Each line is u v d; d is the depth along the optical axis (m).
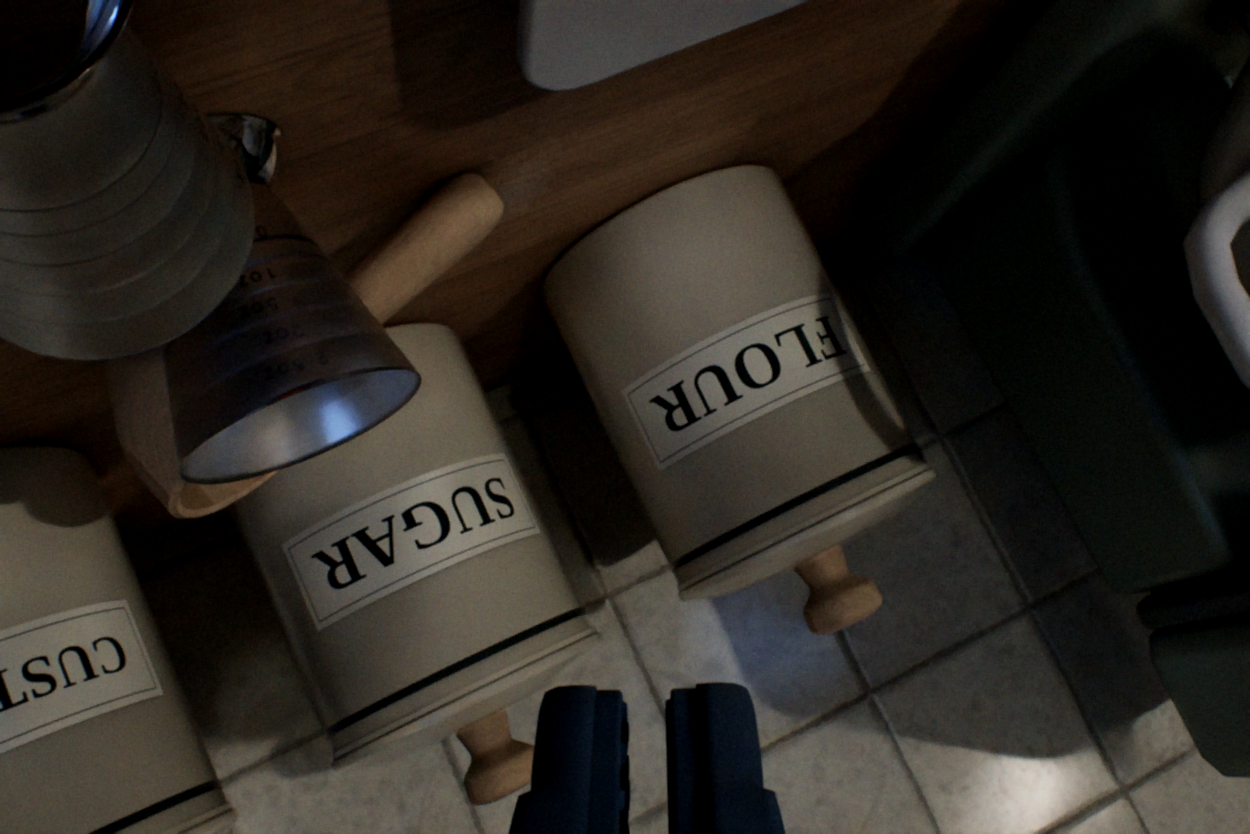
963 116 0.486
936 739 0.615
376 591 0.417
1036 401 0.567
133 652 0.387
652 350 0.441
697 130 0.406
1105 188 0.512
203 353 0.250
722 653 0.607
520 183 0.379
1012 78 0.449
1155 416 0.504
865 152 0.523
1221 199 0.351
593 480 0.617
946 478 0.652
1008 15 0.442
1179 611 0.527
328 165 0.309
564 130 0.356
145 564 0.569
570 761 0.141
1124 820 0.622
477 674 0.414
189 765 0.387
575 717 0.148
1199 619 0.518
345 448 0.426
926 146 0.521
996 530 0.649
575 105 0.343
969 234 0.566
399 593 0.417
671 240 0.440
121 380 0.318
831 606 0.458
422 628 0.415
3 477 0.377
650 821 0.580
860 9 0.373
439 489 0.430
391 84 0.286
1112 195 0.514
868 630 0.623
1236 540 0.496
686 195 0.443
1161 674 0.551
